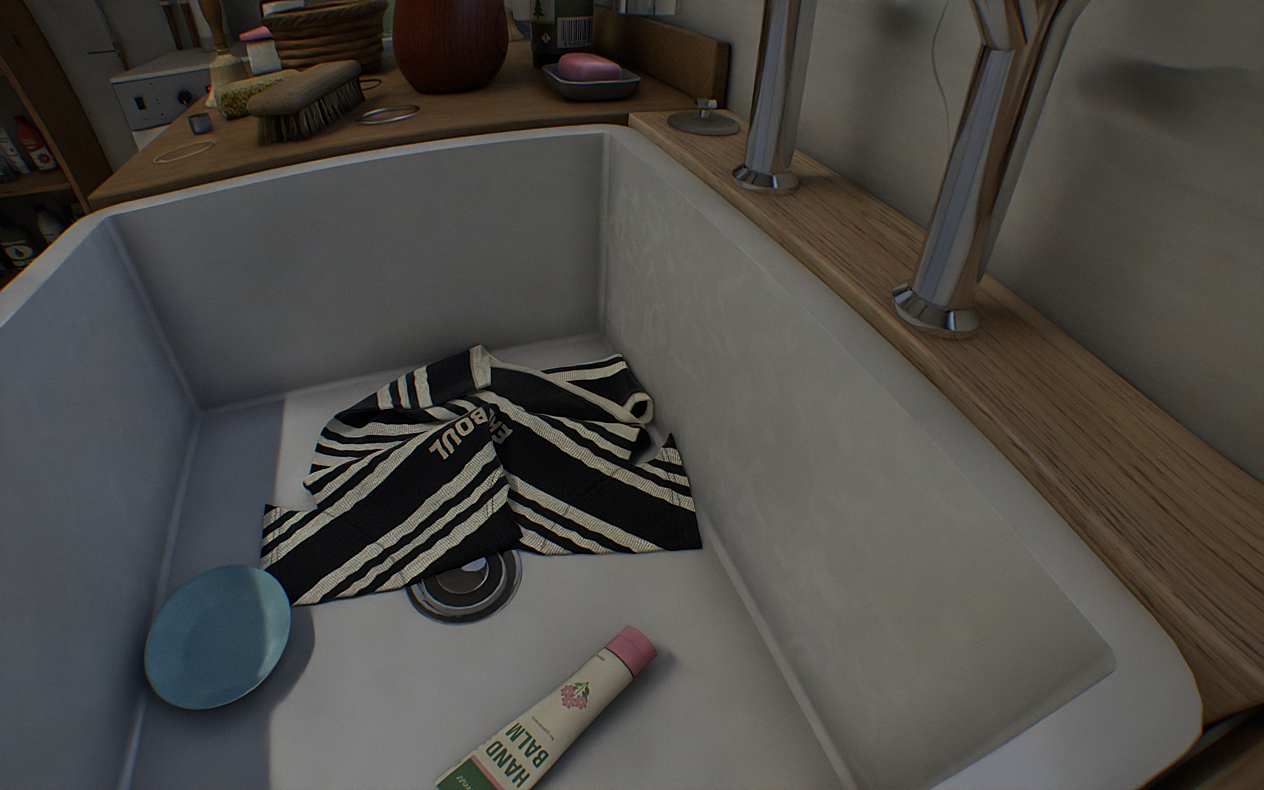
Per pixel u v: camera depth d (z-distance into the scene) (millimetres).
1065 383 257
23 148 1778
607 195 578
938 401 258
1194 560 179
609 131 539
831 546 327
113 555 358
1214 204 211
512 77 691
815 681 365
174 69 1377
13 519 272
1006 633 211
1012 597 207
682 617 428
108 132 1853
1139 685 155
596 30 847
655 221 479
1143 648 164
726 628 422
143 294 468
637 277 544
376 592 430
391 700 368
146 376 460
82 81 1725
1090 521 197
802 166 459
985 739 225
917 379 270
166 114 1438
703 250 409
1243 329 210
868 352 284
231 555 442
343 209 500
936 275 270
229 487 496
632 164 501
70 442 334
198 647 374
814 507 338
